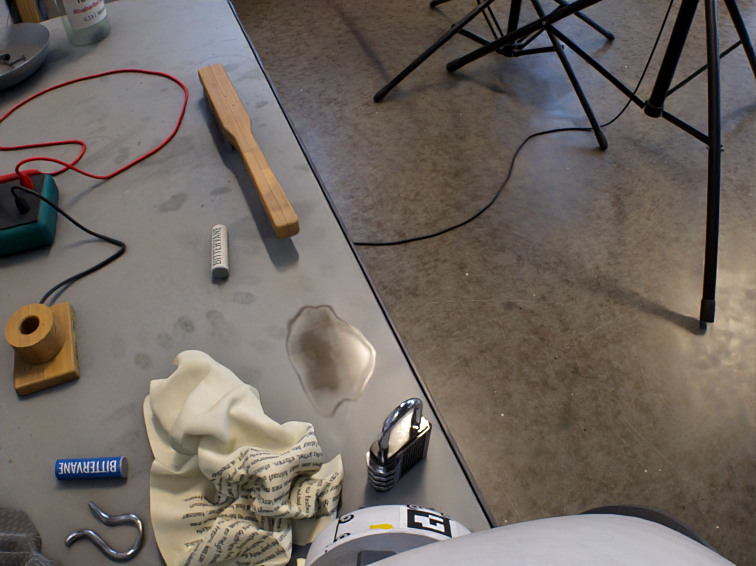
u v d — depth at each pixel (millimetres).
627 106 1907
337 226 527
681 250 1656
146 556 349
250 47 729
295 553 352
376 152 1929
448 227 1716
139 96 664
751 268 1610
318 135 1989
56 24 800
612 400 1360
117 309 471
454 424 1332
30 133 628
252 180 527
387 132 1996
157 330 458
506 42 1995
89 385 427
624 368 1414
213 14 789
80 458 378
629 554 52
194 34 754
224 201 549
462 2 2619
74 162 587
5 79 661
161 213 540
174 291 483
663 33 2486
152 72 692
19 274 496
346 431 405
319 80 2203
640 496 1209
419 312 1529
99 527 359
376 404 418
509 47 2176
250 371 435
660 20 2568
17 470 382
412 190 1814
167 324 462
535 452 1284
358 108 2085
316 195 552
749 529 1143
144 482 380
